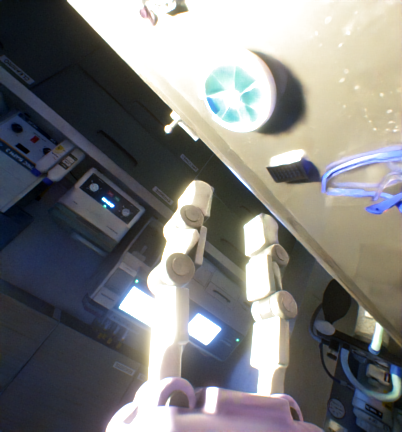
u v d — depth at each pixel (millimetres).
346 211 318
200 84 249
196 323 1074
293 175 300
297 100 233
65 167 830
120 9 252
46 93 835
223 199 1197
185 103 310
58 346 915
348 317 1337
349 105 212
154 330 76
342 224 343
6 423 806
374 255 362
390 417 766
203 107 302
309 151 273
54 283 1223
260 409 63
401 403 844
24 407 837
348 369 757
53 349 905
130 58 286
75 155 855
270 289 104
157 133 1053
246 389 1042
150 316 907
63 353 920
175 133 1105
